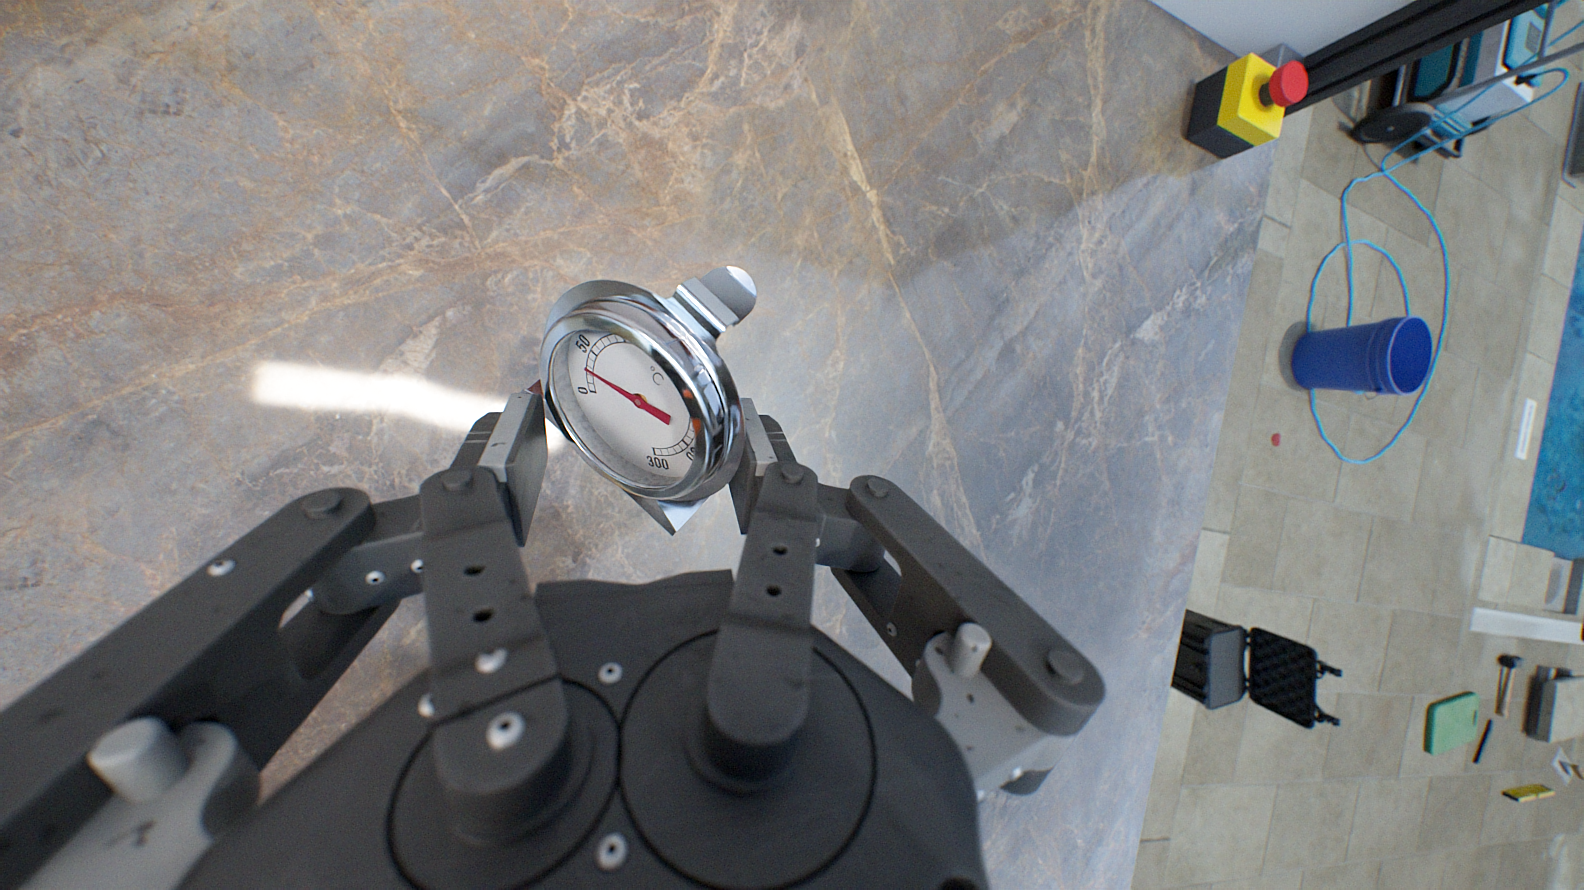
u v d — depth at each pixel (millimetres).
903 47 473
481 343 383
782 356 455
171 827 53
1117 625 600
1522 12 463
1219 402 630
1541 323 2569
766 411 454
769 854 52
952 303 505
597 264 404
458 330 378
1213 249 611
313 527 81
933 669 82
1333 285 2053
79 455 320
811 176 453
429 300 371
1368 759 2336
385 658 377
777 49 437
